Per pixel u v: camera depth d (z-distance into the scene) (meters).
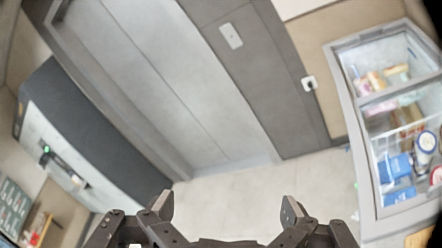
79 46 1.598
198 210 1.999
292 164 1.723
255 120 1.574
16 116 1.692
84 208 3.046
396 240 0.378
